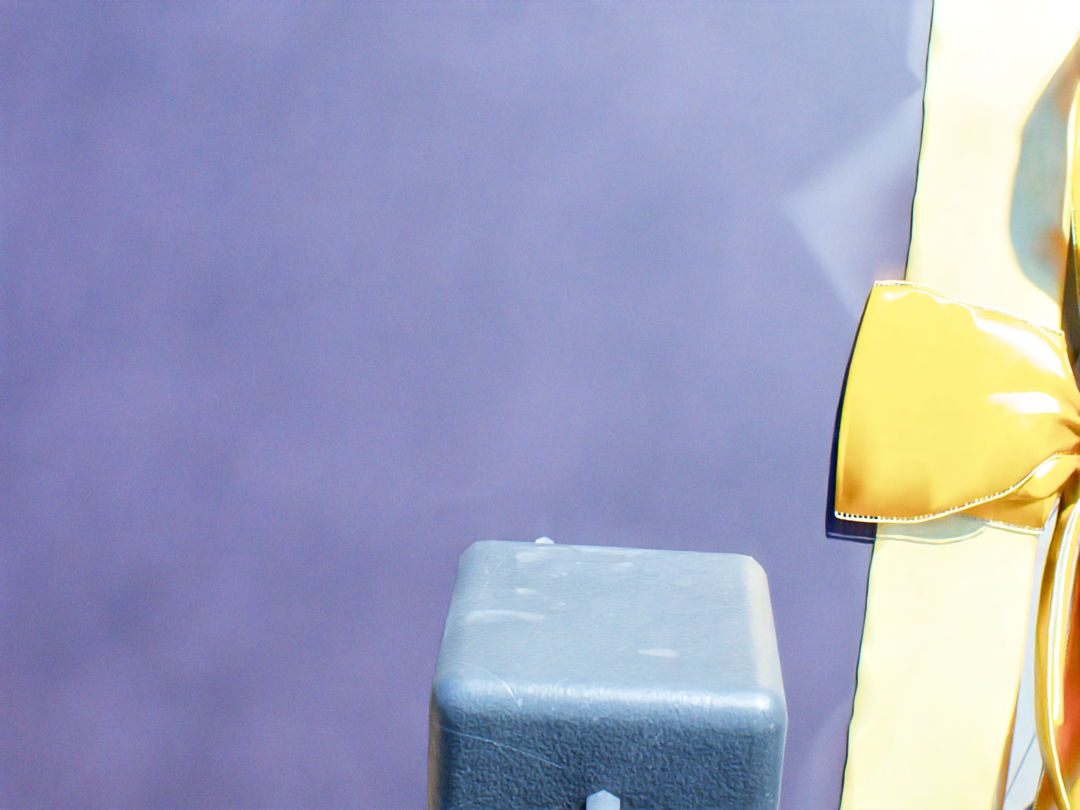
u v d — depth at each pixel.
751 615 0.190
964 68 0.349
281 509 0.354
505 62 0.363
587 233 0.355
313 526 0.353
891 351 0.340
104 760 0.351
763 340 0.346
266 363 0.360
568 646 0.182
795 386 0.344
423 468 0.351
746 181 0.352
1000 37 0.349
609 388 0.349
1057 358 0.336
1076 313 0.409
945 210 0.345
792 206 0.350
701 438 0.345
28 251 0.372
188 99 0.372
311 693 0.347
